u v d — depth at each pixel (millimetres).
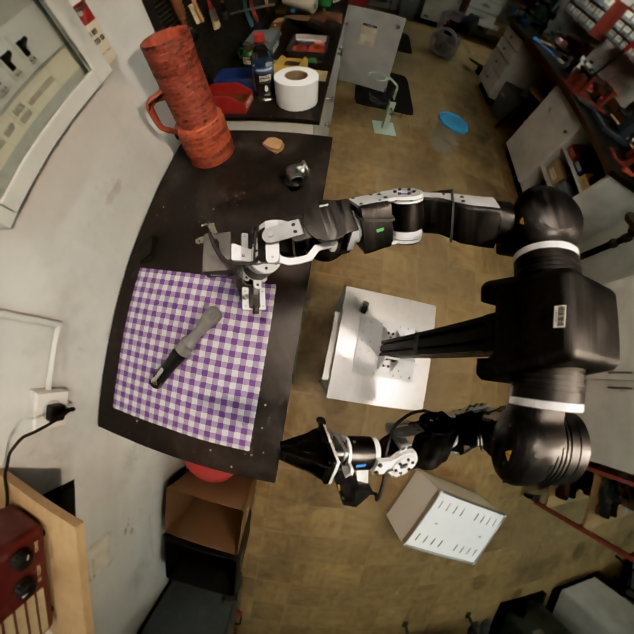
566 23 953
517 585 1006
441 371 1362
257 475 489
